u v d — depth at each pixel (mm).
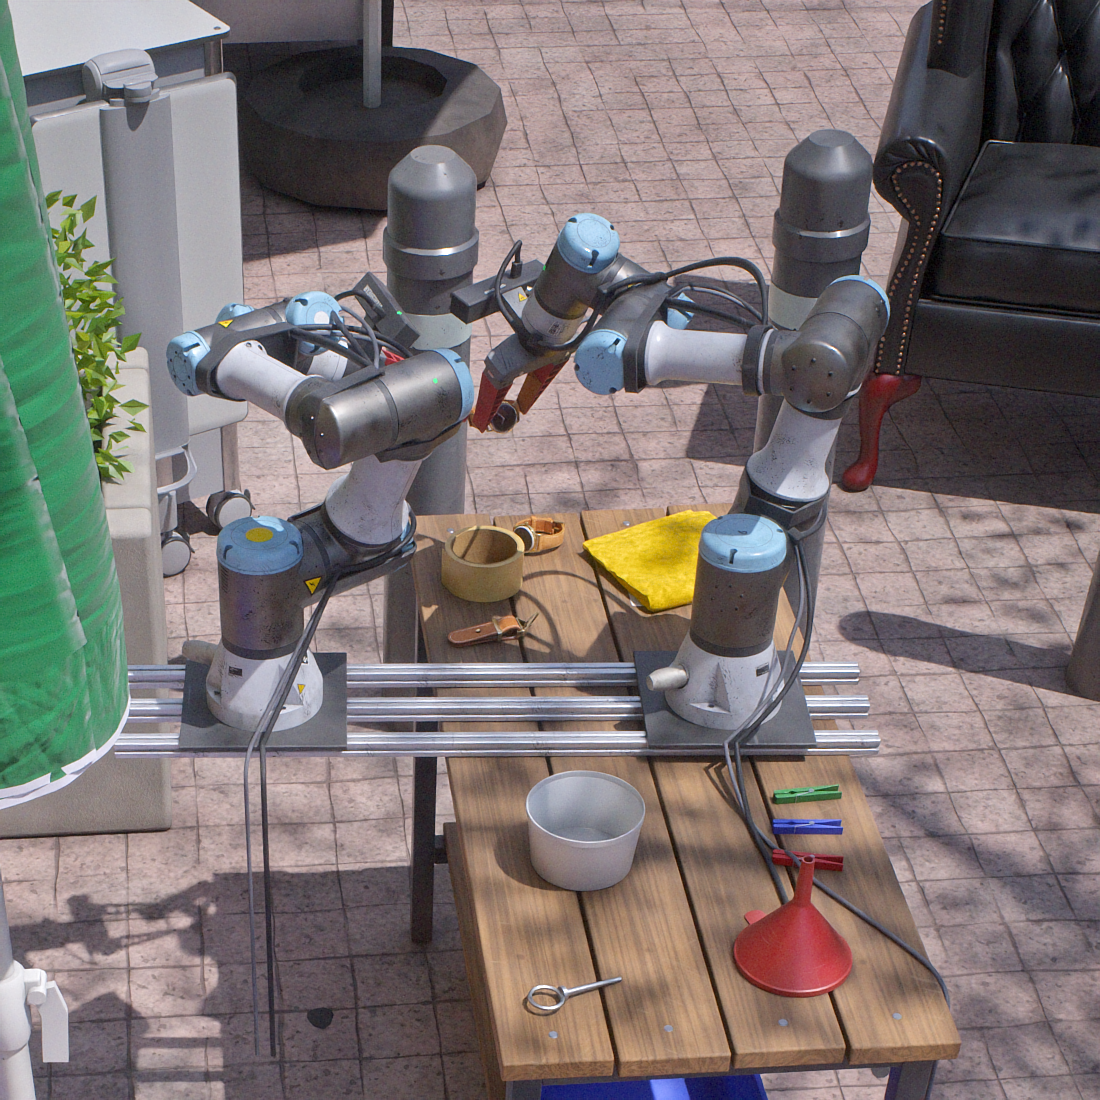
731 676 2464
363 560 2446
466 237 3100
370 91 5163
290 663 2447
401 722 3643
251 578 2387
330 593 2437
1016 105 4222
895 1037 2175
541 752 2500
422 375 2243
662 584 2715
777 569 2399
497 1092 2795
